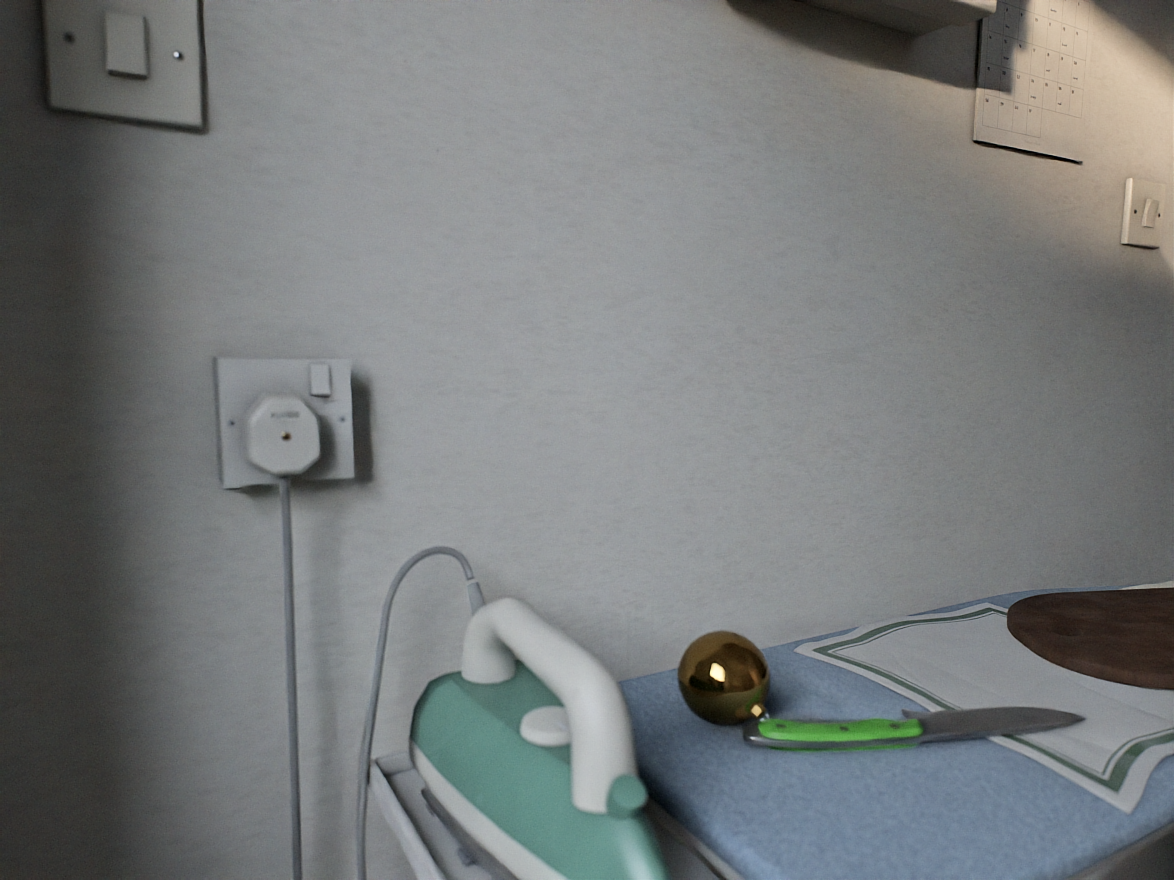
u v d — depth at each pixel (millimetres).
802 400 840
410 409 637
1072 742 610
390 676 653
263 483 557
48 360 518
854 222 849
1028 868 465
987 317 972
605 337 717
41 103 501
